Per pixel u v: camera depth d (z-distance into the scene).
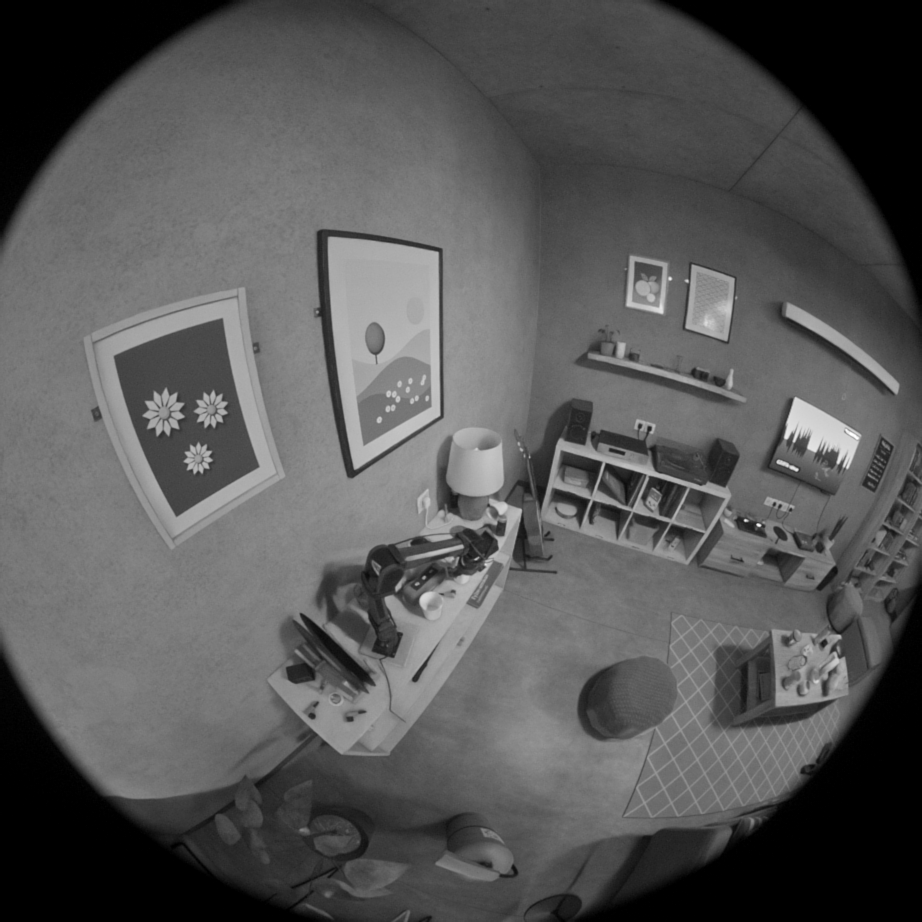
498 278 1.316
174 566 0.370
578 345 1.998
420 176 0.649
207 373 0.382
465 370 1.265
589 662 1.248
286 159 0.324
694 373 1.483
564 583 1.809
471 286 1.113
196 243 0.277
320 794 0.531
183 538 0.376
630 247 1.434
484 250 1.120
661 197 1.092
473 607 1.267
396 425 0.921
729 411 1.465
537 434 2.526
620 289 1.628
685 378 1.472
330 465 0.734
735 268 1.015
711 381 1.487
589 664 1.236
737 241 0.898
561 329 2.016
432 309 0.912
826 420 0.790
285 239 0.427
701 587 1.506
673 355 1.603
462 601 0.951
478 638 1.486
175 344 0.311
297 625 0.605
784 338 0.946
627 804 0.360
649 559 1.880
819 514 0.974
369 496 0.911
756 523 1.365
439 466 1.285
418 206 0.700
